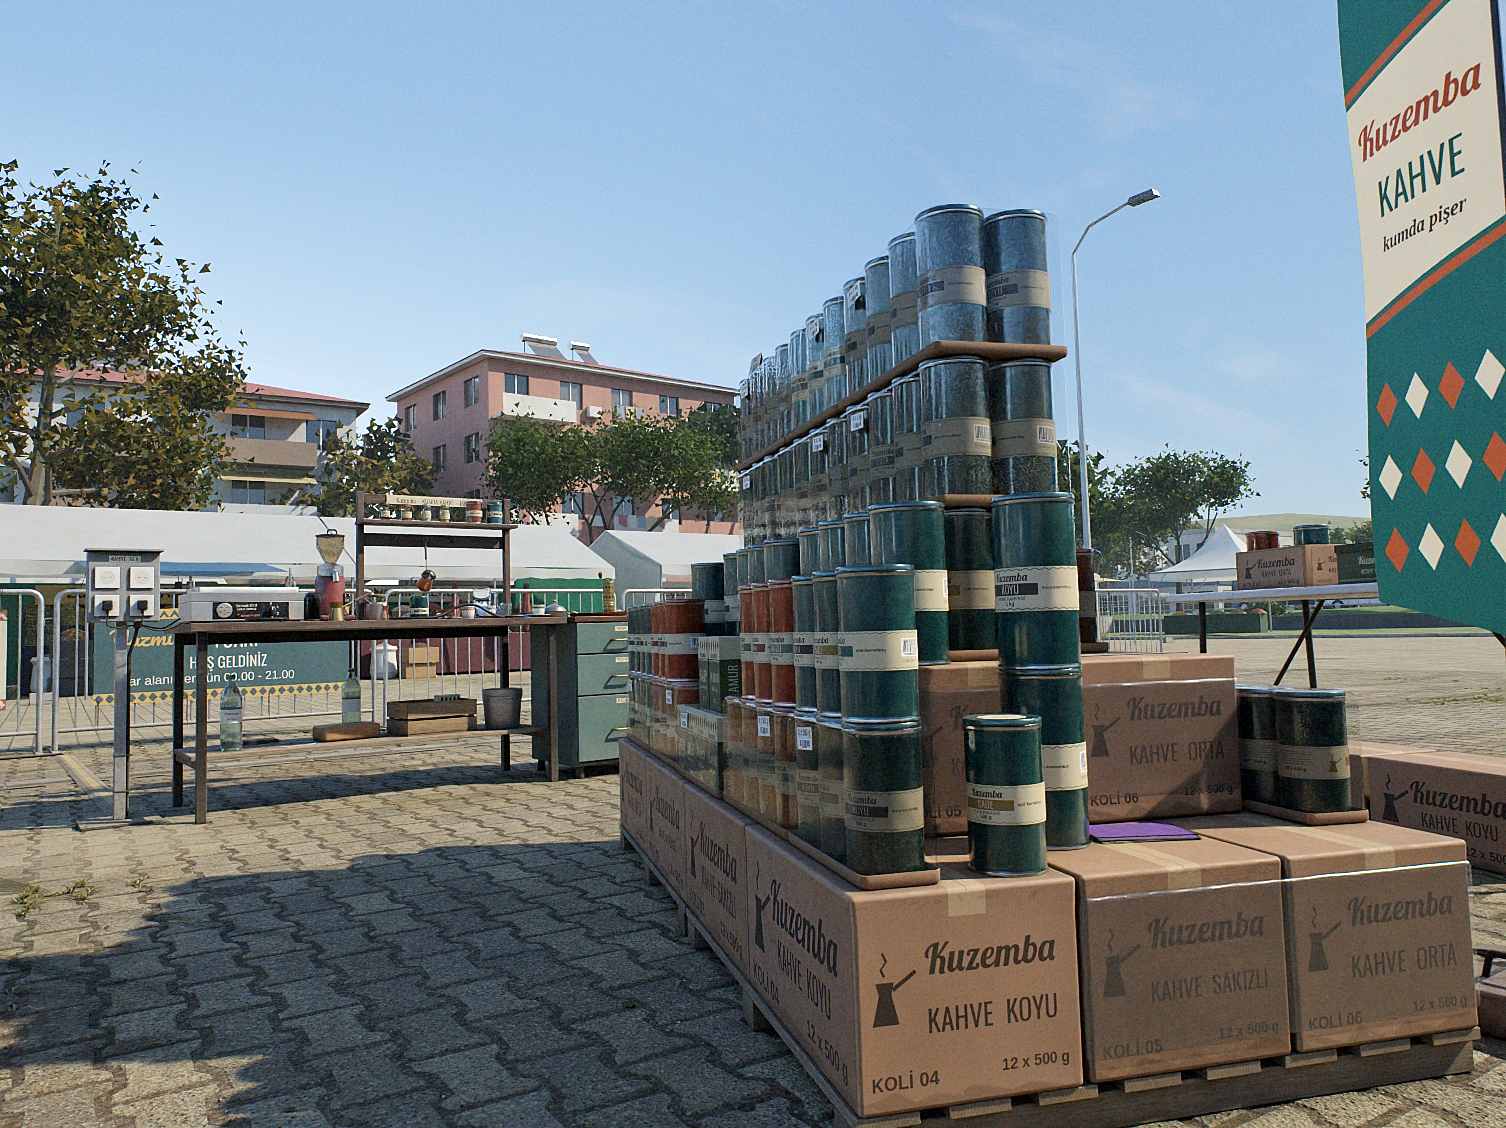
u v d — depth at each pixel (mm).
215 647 7737
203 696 4190
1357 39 2621
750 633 2003
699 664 2517
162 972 2282
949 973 1396
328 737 4697
